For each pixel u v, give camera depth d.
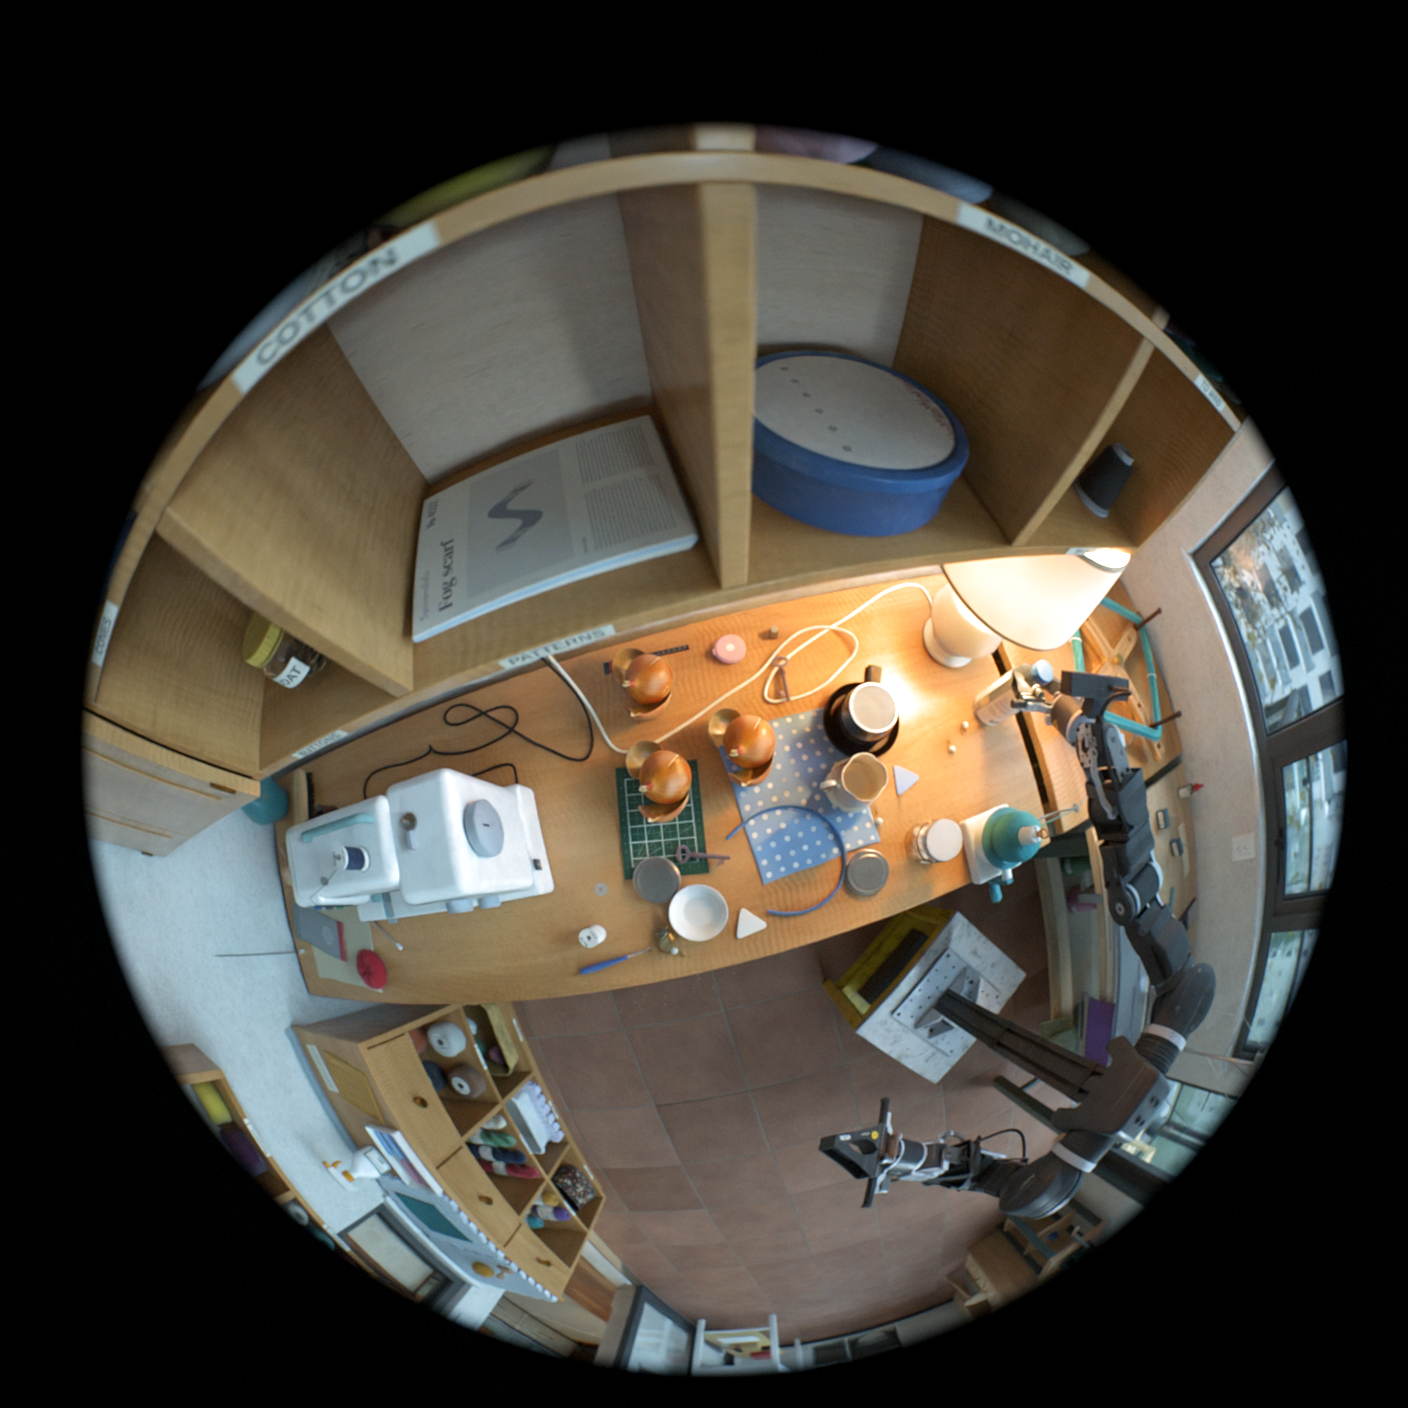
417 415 0.267
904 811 0.747
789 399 0.276
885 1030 0.907
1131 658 0.792
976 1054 1.264
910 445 0.263
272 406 0.088
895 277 0.206
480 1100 0.957
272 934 0.658
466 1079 0.911
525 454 0.330
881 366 0.290
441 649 0.315
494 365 0.255
